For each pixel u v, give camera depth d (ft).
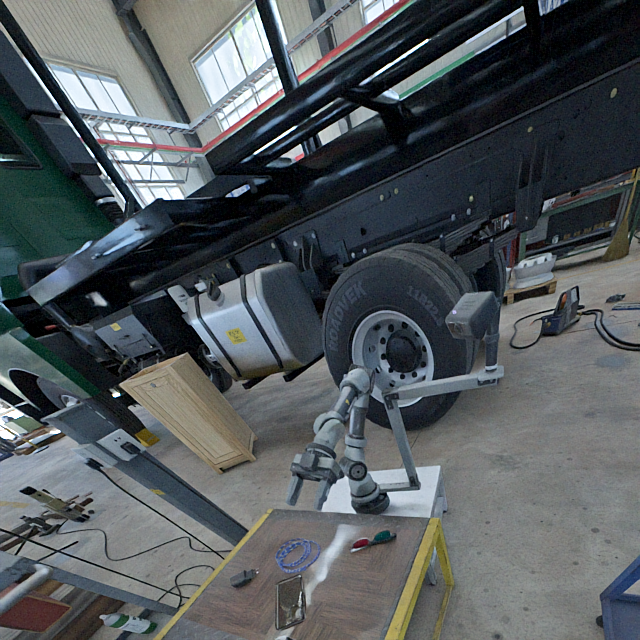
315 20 27.285
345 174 5.056
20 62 7.498
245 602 2.343
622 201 17.035
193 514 3.838
